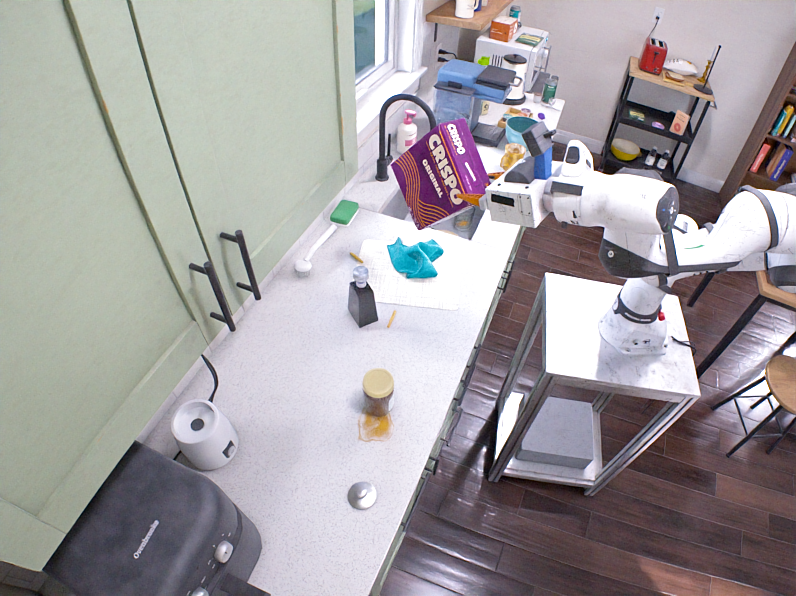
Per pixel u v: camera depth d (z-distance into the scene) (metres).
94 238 0.407
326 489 0.971
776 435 1.847
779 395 1.660
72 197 0.368
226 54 0.488
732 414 2.111
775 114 2.618
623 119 3.064
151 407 0.553
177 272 0.530
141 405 0.534
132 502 0.633
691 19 2.690
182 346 0.582
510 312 2.519
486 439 2.023
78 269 0.399
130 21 0.347
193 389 1.116
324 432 1.061
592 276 2.731
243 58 0.517
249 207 0.641
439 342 1.246
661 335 1.228
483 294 1.366
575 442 1.756
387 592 1.588
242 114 0.556
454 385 1.159
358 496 0.945
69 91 0.327
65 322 0.401
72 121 0.341
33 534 0.399
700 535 1.713
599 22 2.989
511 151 1.805
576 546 1.709
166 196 0.473
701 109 3.094
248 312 1.288
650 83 3.140
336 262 1.432
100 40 0.328
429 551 1.697
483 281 1.402
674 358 1.255
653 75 2.806
